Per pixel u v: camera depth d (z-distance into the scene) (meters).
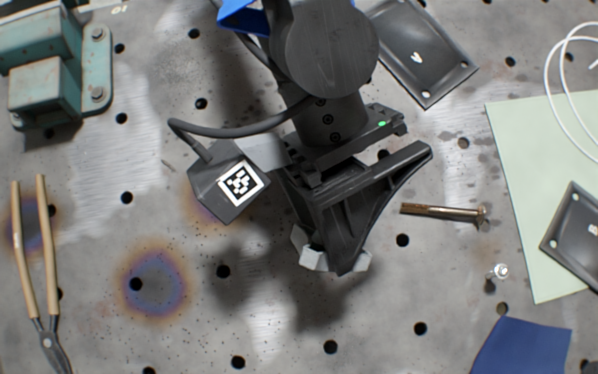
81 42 0.626
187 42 0.649
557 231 0.579
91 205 0.588
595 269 0.567
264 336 0.553
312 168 0.378
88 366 0.537
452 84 0.632
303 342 0.552
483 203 0.597
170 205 0.591
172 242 0.579
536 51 0.659
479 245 0.585
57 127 0.615
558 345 0.549
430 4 0.673
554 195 0.598
